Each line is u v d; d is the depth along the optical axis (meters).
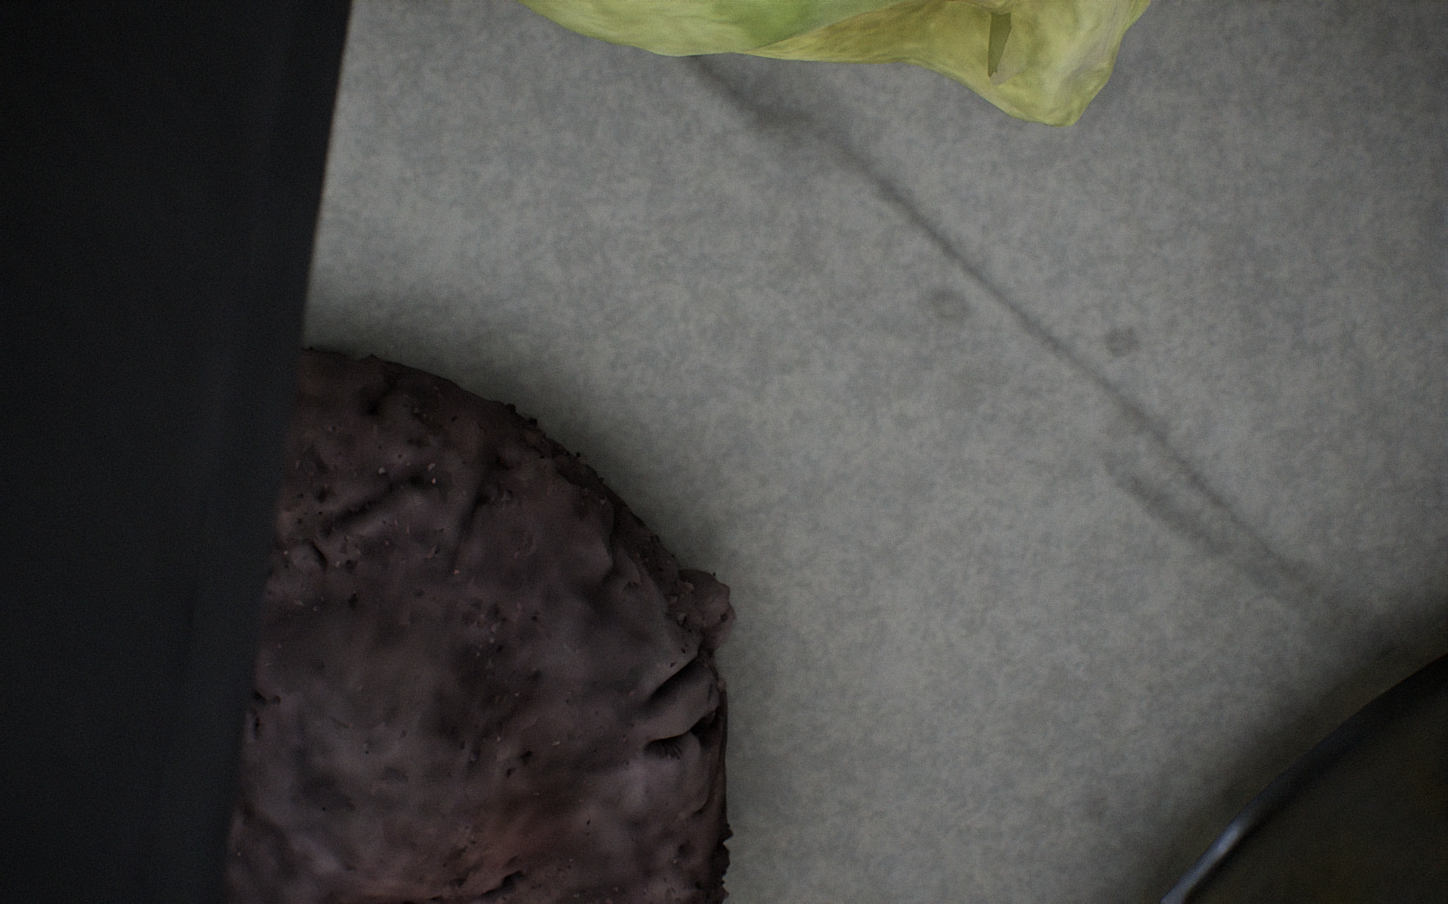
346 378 0.183
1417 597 0.210
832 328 0.195
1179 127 0.193
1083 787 0.213
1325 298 0.199
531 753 0.187
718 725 0.198
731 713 0.206
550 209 0.188
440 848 0.186
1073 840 0.214
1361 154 0.196
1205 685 0.211
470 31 0.183
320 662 0.184
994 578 0.204
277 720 0.185
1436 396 0.204
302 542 0.182
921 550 0.203
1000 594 0.205
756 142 0.189
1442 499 0.207
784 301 0.193
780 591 0.202
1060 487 0.202
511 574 0.185
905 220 0.192
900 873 0.213
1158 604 0.207
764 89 0.187
